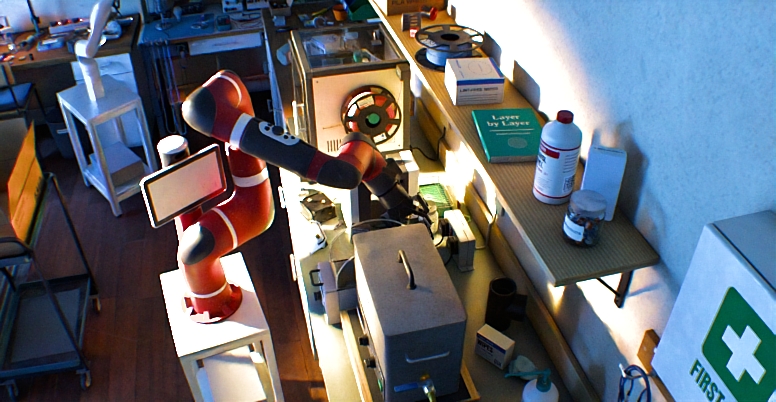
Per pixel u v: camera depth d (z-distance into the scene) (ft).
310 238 6.714
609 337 4.555
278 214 11.886
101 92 11.004
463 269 6.406
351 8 9.927
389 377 4.540
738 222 2.730
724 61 2.955
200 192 5.928
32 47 12.453
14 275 10.389
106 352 9.151
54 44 12.389
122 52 12.285
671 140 3.501
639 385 4.212
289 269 10.706
